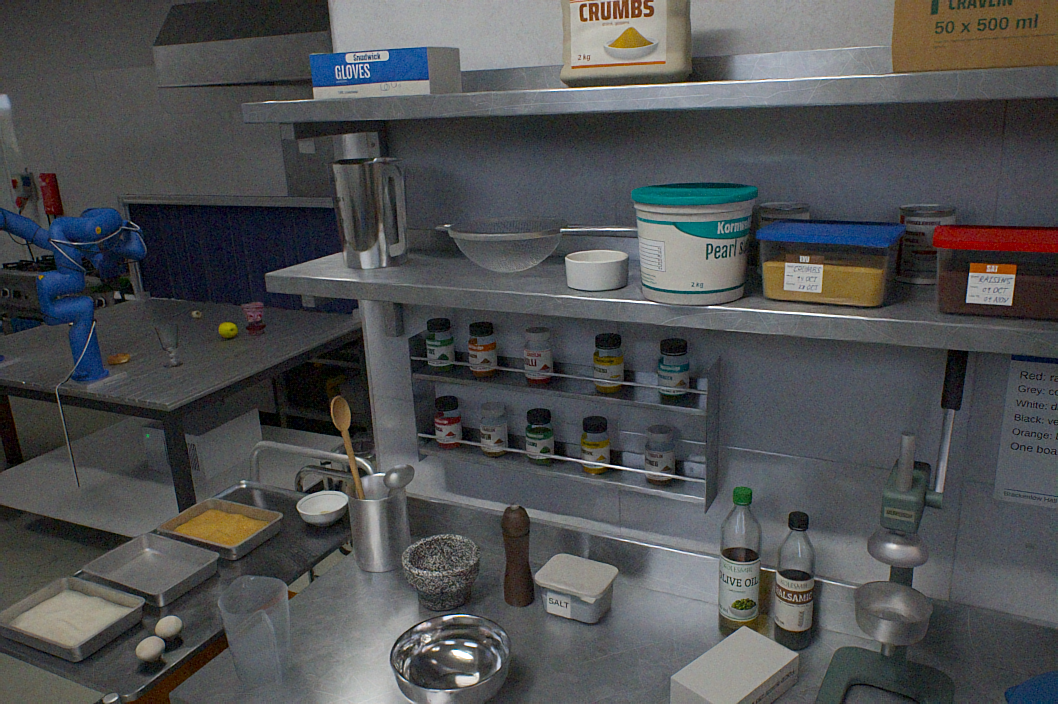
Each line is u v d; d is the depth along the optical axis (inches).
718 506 63.08
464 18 61.13
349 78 55.97
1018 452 52.64
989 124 48.44
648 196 45.53
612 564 67.83
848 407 56.65
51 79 236.43
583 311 50.11
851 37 50.35
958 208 50.36
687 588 65.32
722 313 46.33
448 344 67.43
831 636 60.25
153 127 224.08
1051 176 47.82
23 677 114.15
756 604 59.49
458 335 69.28
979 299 41.45
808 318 44.31
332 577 70.56
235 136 212.25
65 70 233.16
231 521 81.87
